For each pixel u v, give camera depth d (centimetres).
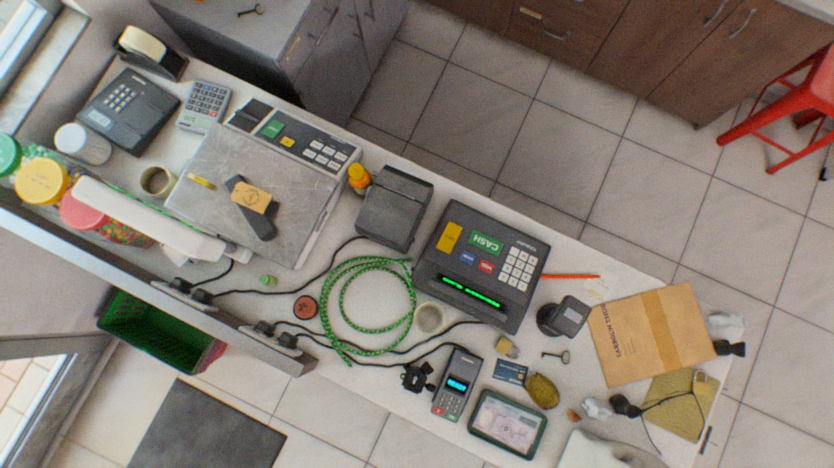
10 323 157.1
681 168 232.9
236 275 134.4
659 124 236.4
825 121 231.8
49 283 164.9
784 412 215.1
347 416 214.4
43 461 211.1
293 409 214.9
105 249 135.2
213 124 127.5
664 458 127.0
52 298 169.3
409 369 122.0
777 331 220.7
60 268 166.4
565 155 233.8
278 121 134.6
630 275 134.6
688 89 208.4
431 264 126.5
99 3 135.3
